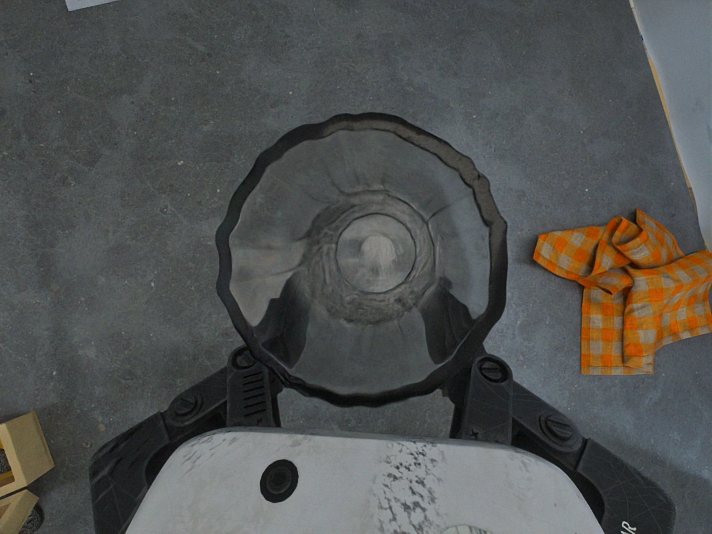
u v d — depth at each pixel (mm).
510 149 366
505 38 378
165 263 307
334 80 345
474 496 58
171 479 62
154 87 320
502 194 359
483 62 371
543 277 357
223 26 335
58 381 287
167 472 64
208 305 309
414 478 61
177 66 325
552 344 352
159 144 316
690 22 356
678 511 355
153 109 318
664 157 393
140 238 306
